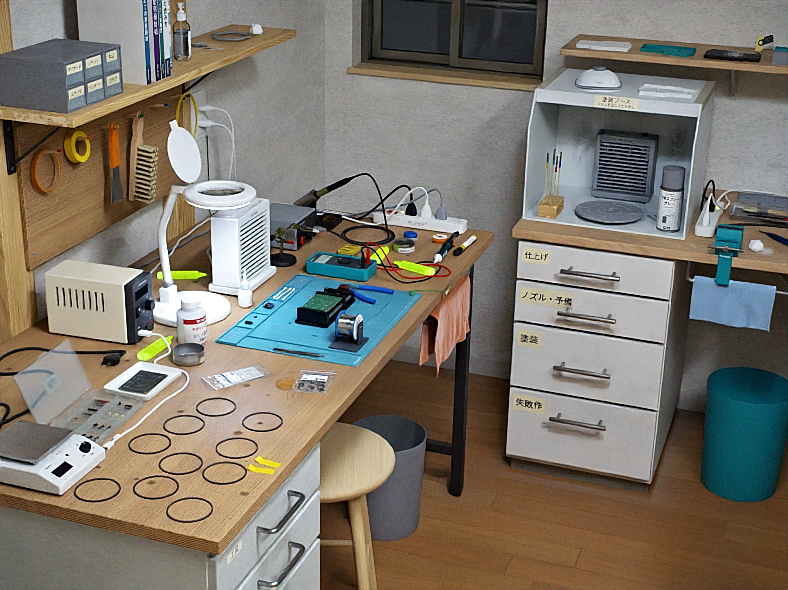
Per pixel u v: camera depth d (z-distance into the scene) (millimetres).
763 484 3401
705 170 3645
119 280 2452
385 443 2741
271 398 2286
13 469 1968
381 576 3059
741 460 3367
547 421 3423
